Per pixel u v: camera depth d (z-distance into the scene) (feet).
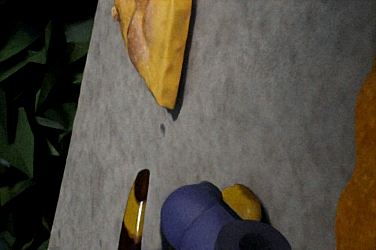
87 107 0.863
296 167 0.453
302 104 0.447
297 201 0.452
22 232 1.769
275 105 0.475
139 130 0.705
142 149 0.697
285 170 0.464
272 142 0.479
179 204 0.328
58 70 1.510
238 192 0.477
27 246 1.696
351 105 0.403
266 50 0.486
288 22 0.462
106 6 0.797
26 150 1.466
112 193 0.778
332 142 0.419
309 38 0.440
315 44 0.435
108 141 0.791
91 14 1.578
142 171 0.586
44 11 1.972
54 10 1.984
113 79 0.776
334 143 0.417
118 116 0.761
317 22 0.433
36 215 2.427
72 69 1.563
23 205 2.372
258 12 0.496
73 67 1.566
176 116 0.623
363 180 0.340
